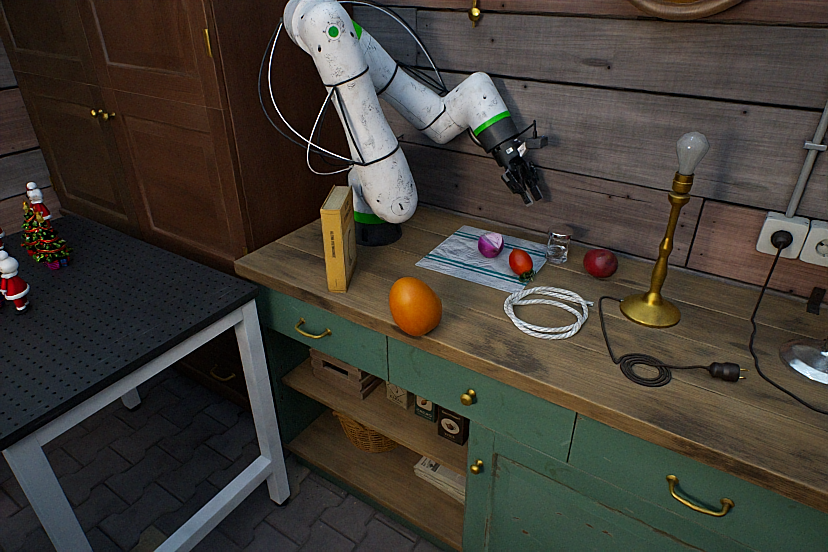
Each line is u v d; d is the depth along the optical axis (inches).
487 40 55.81
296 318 56.14
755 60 44.10
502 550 53.32
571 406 39.71
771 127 45.41
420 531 63.97
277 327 58.91
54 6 60.83
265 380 58.59
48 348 44.85
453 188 65.89
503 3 53.38
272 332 62.64
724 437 35.53
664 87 48.59
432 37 59.08
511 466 47.62
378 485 65.59
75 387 40.69
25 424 37.44
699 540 39.36
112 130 65.16
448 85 60.46
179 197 63.15
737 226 50.11
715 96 46.71
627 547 43.72
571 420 41.30
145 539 64.36
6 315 49.11
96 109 65.07
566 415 41.36
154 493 69.97
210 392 86.47
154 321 48.18
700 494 37.63
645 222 54.62
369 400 62.78
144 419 81.35
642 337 45.04
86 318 48.64
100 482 71.60
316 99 62.18
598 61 50.74
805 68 42.54
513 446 46.10
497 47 55.53
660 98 49.15
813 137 44.11
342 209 48.11
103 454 75.56
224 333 71.01
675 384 40.01
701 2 42.37
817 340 43.03
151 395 85.91
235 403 78.84
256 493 69.90
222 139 54.09
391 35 61.79
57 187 80.65
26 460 38.61
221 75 51.10
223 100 52.04
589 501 44.21
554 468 44.49
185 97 54.56
